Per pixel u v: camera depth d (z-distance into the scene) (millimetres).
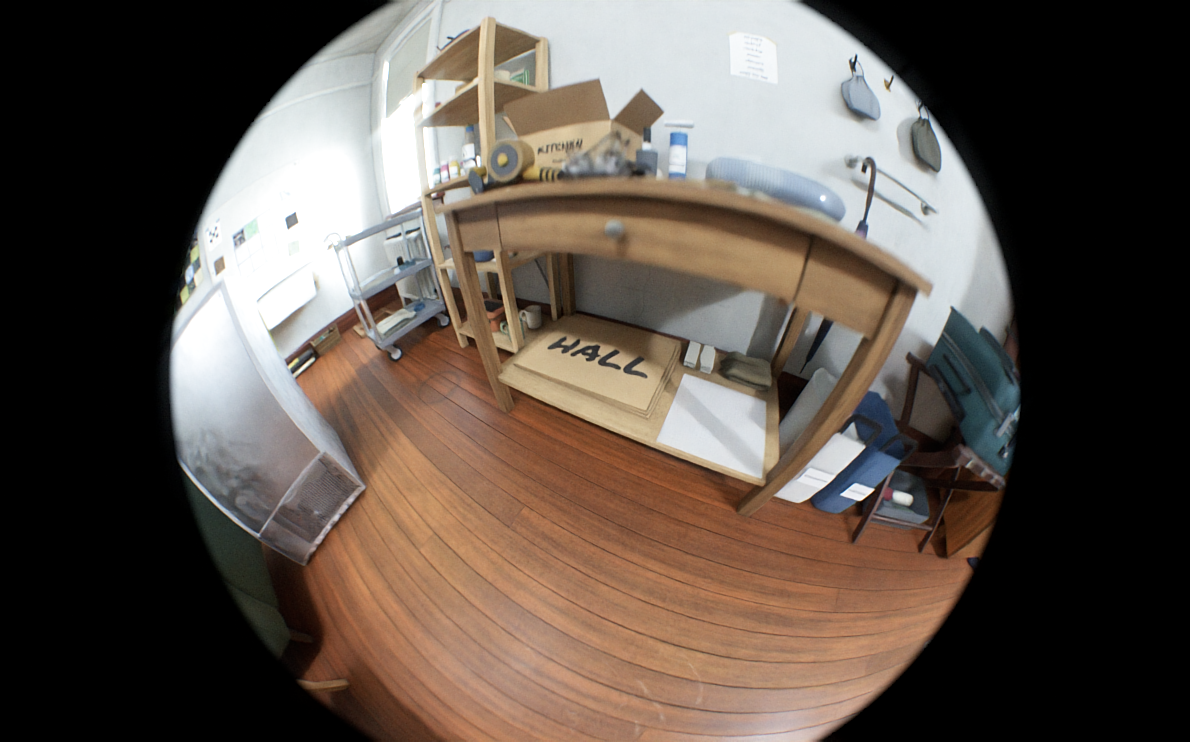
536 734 156
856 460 429
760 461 561
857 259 193
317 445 447
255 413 237
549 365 833
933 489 383
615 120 403
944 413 372
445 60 318
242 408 193
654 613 437
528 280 1237
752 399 730
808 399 587
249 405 217
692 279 851
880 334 210
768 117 366
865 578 319
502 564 534
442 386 1060
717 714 171
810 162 390
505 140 370
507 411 935
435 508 635
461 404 976
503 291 869
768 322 786
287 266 870
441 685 222
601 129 419
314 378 1125
